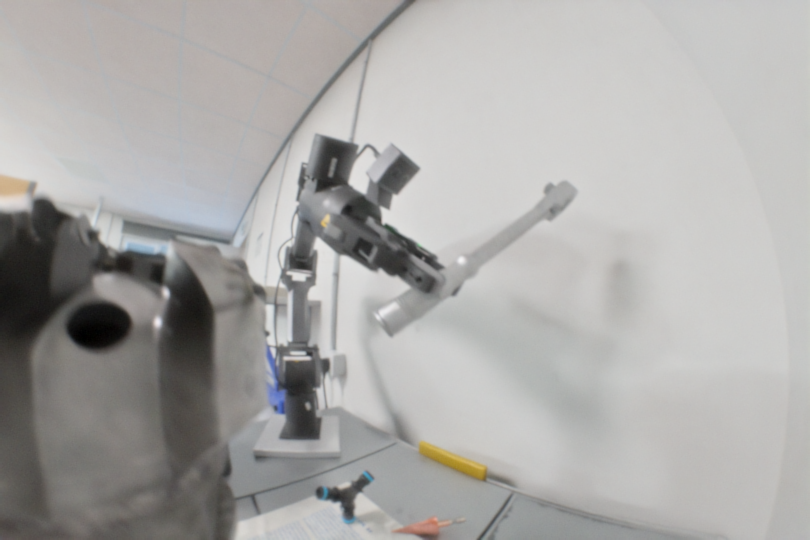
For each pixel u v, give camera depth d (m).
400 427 0.505
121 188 2.071
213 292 0.078
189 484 0.065
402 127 0.670
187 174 2.113
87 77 0.676
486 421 0.371
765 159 0.120
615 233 0.280
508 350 0.372
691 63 0.187
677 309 0.210
